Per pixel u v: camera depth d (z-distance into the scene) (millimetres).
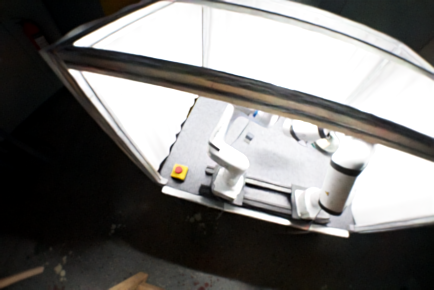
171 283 1012
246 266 1127
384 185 630
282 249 1220
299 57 862
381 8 875
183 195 721
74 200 1229
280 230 1306
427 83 503
